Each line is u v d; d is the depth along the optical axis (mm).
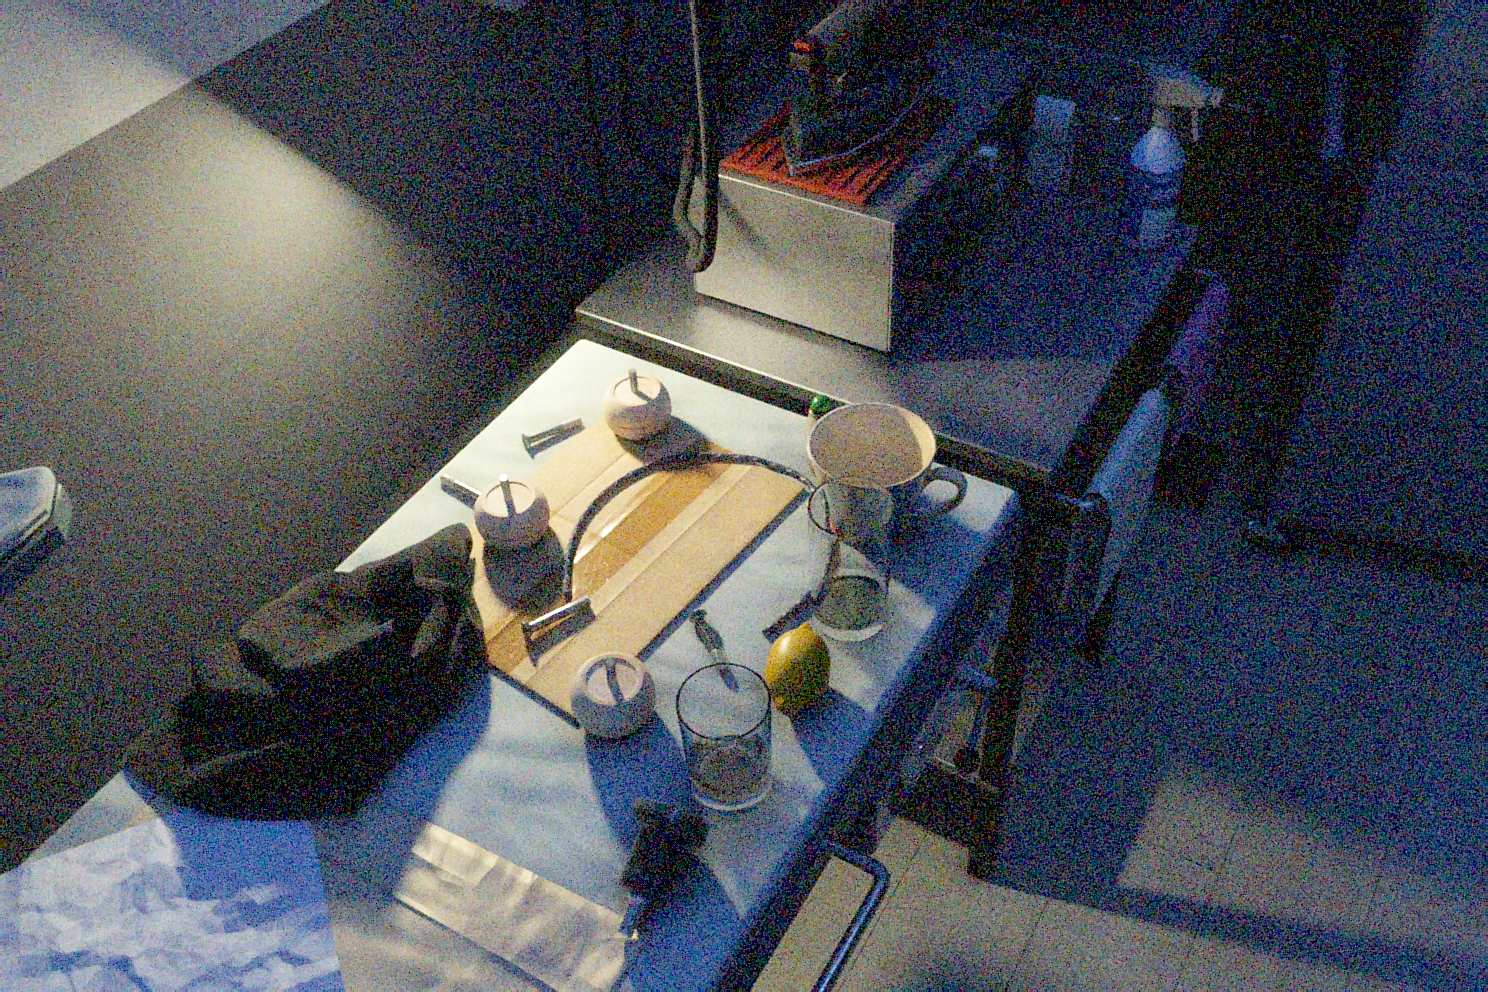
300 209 1271
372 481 1496
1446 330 1887
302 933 880
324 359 1366
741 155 1400
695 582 1081
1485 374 1916
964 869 1877
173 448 1233
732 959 861
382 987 851
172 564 1279
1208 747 2000
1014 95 1497
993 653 1829
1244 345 2673
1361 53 2689
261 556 1382
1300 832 1891
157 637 1294
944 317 1485
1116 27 1748
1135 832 1905
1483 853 1853
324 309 1342
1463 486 2056
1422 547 2263
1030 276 1532
